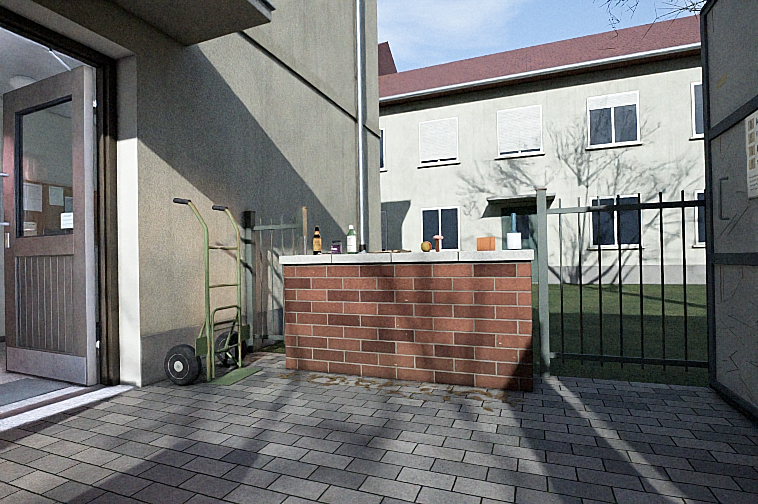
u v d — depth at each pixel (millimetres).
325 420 1919
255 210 3553
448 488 1328
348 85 5418
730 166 1949
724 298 2042
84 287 2495
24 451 1634
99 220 2546
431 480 1379
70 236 2553
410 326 2522
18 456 1591
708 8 2106
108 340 2516
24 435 1790
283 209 3953
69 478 1423
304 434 1767
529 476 1390
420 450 1599
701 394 2159
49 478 1423
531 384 2259
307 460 1534
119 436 1771
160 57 2660
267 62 3753
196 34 2713
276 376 2673
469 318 2387
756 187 1714
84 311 2495
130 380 2517
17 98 2807
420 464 1489
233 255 3282
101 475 1442
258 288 3571
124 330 2536
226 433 1789
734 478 1340
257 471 1458
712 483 1315
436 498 1274
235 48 3346
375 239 6232
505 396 2198
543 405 2056
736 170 1892
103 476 1435
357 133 5667
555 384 2391
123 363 2540
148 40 2577
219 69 3169
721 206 1948
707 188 2184
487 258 2319
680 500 1229
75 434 1796
